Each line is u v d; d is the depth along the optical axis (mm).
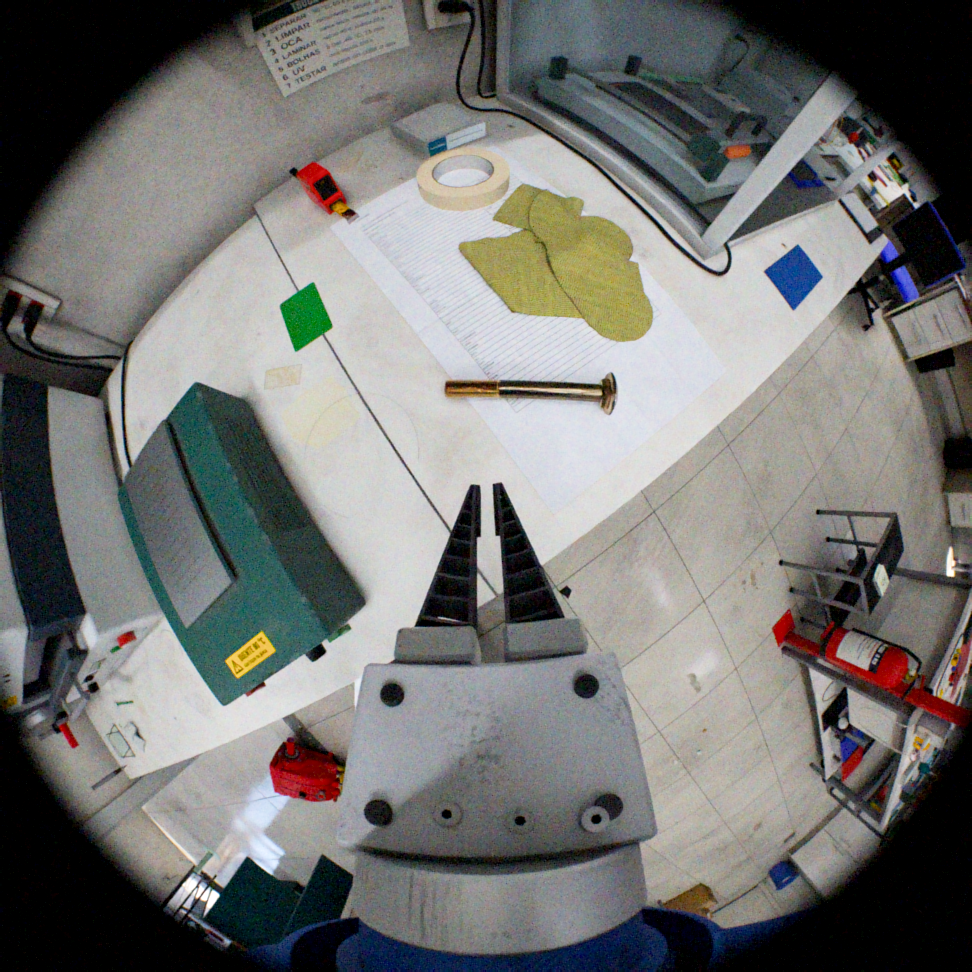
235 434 248
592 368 312
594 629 1094
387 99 278
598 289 308
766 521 1102
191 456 219
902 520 1092
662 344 313
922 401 1117
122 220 172
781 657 1079
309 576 239
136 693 301
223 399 257
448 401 312
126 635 226
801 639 980
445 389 294
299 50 129
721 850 1026
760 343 314
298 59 141
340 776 968
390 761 55
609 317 307
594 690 65
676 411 310
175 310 319
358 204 321
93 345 269
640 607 1095
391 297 315
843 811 880
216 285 320
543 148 324
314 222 321
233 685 213
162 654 304
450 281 315
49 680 151
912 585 643
